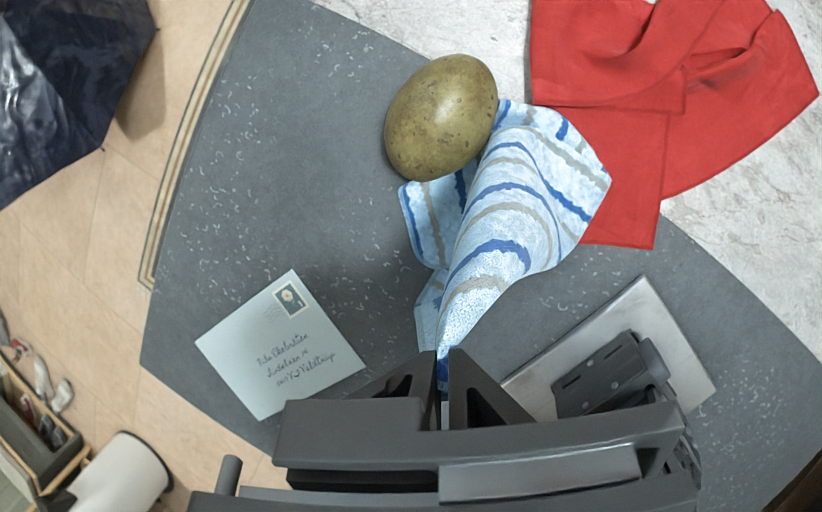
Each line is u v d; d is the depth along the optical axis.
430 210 0.369
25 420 1.895
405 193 0.366
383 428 0.092
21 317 1.675
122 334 1.524
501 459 0.084
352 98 0.355
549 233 0.252
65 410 1.834
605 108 0.323
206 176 0.397
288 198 0.391
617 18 0.293
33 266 1.532
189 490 1.791
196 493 0.081
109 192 1.326
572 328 0.390
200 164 0.394
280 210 0.396
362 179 0.376
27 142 0.835
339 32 0.339
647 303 0.361
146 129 1.229
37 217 1.436
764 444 0.400
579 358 0.387
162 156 1.250
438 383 0.134
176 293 0.446
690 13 0.279
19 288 1.608
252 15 0.342
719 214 0.334
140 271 1.398
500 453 0.083
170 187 1.273
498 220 0.204
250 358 0.453
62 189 1.364
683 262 0.354
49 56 0.810
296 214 0.395
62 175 1.344
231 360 0.459
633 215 0.348
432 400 0.120
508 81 0.332
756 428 0.395
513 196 0.226
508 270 0.185
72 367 1.683
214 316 0.447
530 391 0.405
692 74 0.284
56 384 1.773
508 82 0.332
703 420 0.401
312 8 0.334
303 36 0.343
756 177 0.316
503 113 0.316
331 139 0.369
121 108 1.219
